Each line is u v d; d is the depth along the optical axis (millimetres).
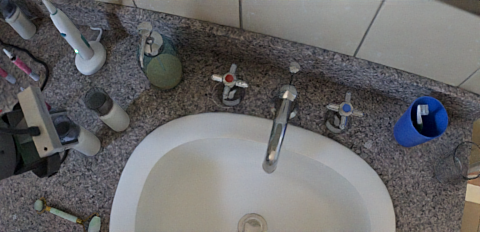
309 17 575
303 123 700
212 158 783
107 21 725
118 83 731
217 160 790
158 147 681
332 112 676
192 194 791
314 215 774
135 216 649
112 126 668
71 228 651
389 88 674
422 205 650
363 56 636
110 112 616
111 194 668
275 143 588
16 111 488
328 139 680
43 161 504
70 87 732
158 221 744
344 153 671
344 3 516
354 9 522
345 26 569
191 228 772
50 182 676
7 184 675
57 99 725
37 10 749
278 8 575
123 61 745
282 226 774
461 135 686
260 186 795
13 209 661
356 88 718
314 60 659
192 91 722
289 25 613
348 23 559
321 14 558
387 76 635
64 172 681
